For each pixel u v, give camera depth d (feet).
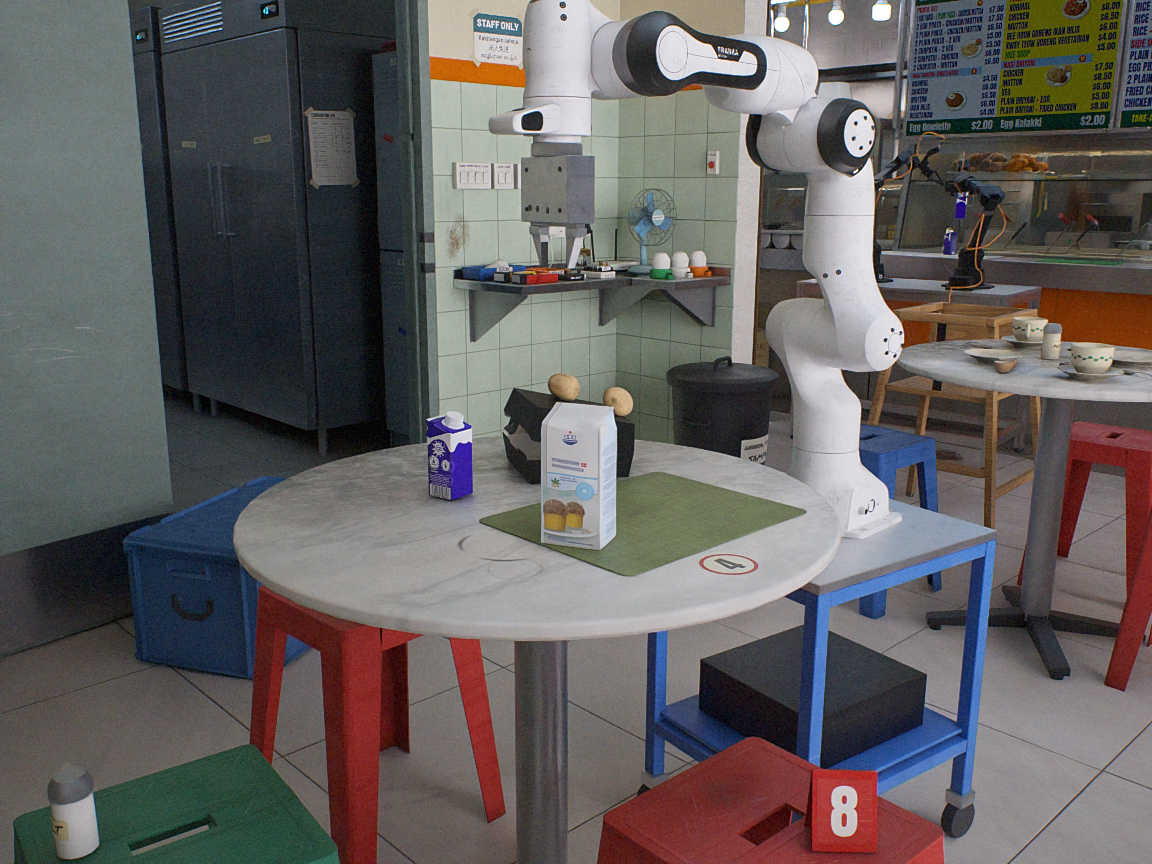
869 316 5.291
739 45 4.463
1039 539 8.712
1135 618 7.909
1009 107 15.781
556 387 5.156
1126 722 7.546
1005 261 15.191
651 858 3.652
